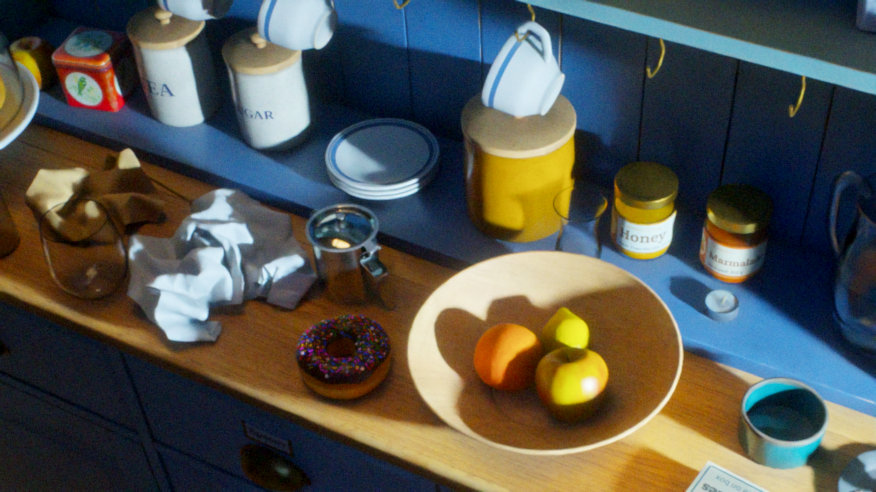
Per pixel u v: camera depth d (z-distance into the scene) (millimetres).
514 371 1224
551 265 1324
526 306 1326
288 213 1492
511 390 1245
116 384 1476
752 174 1367
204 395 1382
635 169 1358
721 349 1293
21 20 1736
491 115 1354
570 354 1224
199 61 1530
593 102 1405
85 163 1566
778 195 1369
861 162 1287
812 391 1218
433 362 1247
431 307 1274
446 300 1288
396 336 1342
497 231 1403
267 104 1484
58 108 1614
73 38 1588
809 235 1387
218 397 1371
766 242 1333
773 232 1409
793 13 1057
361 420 1257
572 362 1197
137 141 1561
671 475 1203
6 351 1556
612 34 1328
